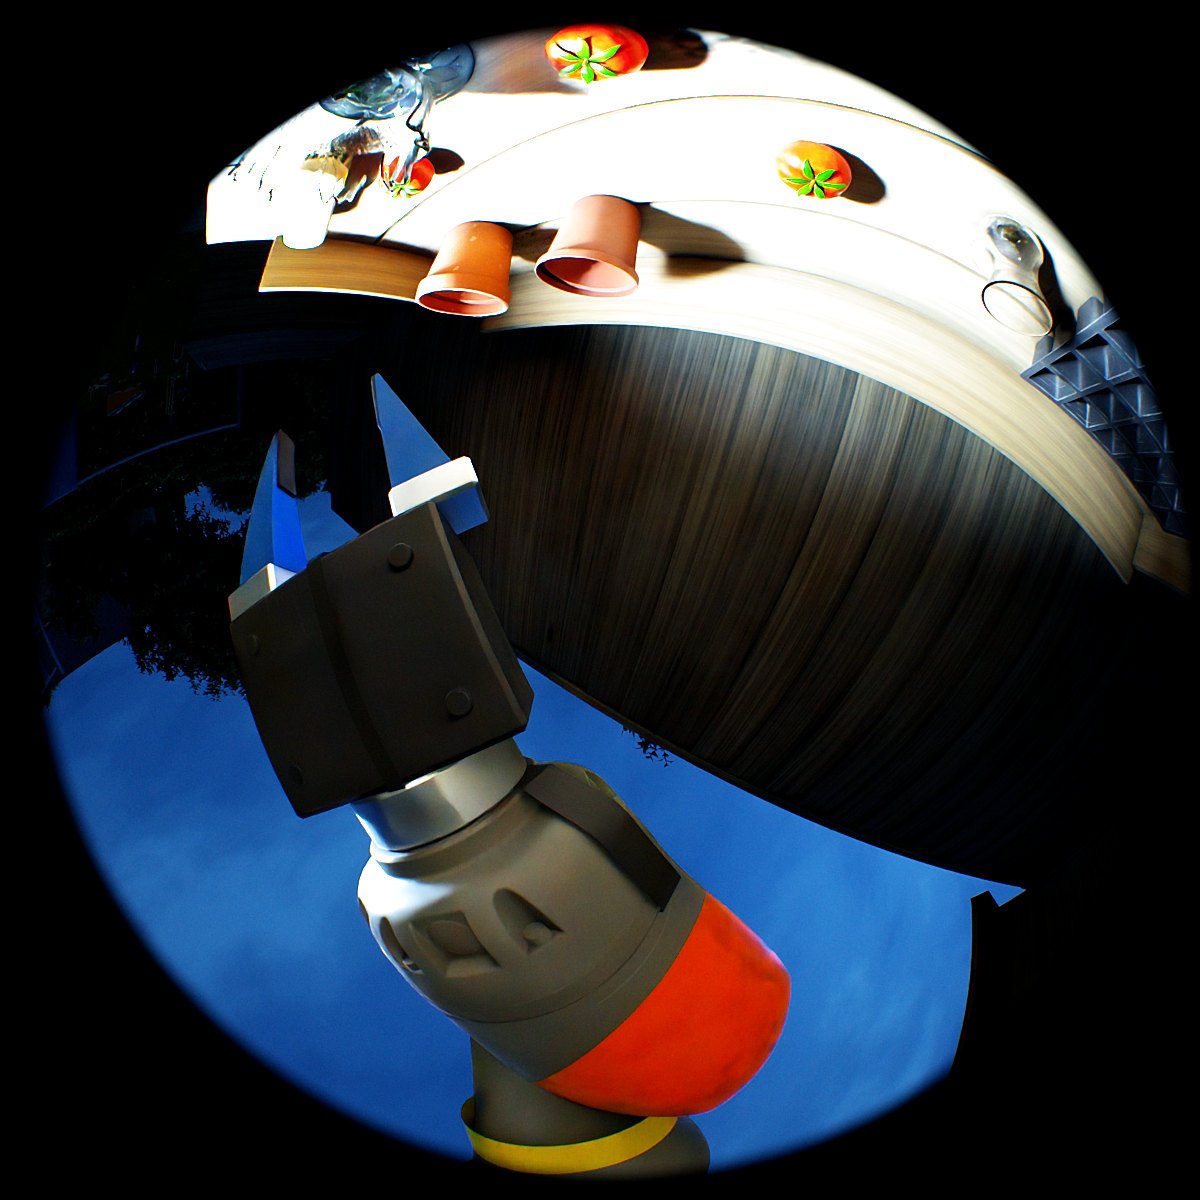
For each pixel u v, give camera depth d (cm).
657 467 53.4
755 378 40.0
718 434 46.2
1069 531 15.9
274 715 5.2
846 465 37.8
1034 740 24.6
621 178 13.3
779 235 16.8
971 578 31.2
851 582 43.4
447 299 32.3
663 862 7.0
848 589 43.8
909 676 41.7
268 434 362.1
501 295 29.5
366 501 121.4
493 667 6.8
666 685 69.3
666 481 53.8
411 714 6.2
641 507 57.6
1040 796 21.8
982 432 18.2
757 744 61.5
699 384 44.7
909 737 43.7
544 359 55.5
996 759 31.4
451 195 13.9
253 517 7.0
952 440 27.0
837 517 41.4
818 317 24.1
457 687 6.6
